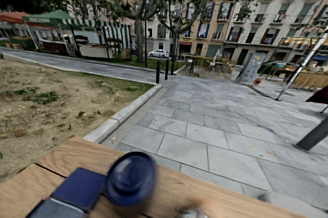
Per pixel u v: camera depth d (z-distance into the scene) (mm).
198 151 1263
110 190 191
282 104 3000
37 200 225
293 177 1083
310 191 976
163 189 265
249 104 2765
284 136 1683
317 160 1310
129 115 1743
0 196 225
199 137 1480
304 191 972
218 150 1305
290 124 2038
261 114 2307
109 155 333
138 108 2014
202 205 124
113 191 190
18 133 1022
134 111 1883
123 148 1202
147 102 2303
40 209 208
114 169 210
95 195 232
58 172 277
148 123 1652
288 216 241
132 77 4158
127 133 1415
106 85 2445
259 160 1230
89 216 212
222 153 1270
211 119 1932
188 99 2680
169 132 1514
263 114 2316
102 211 220
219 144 1396
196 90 3422
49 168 283
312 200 912
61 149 336
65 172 278
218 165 1124
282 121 2115
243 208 246
